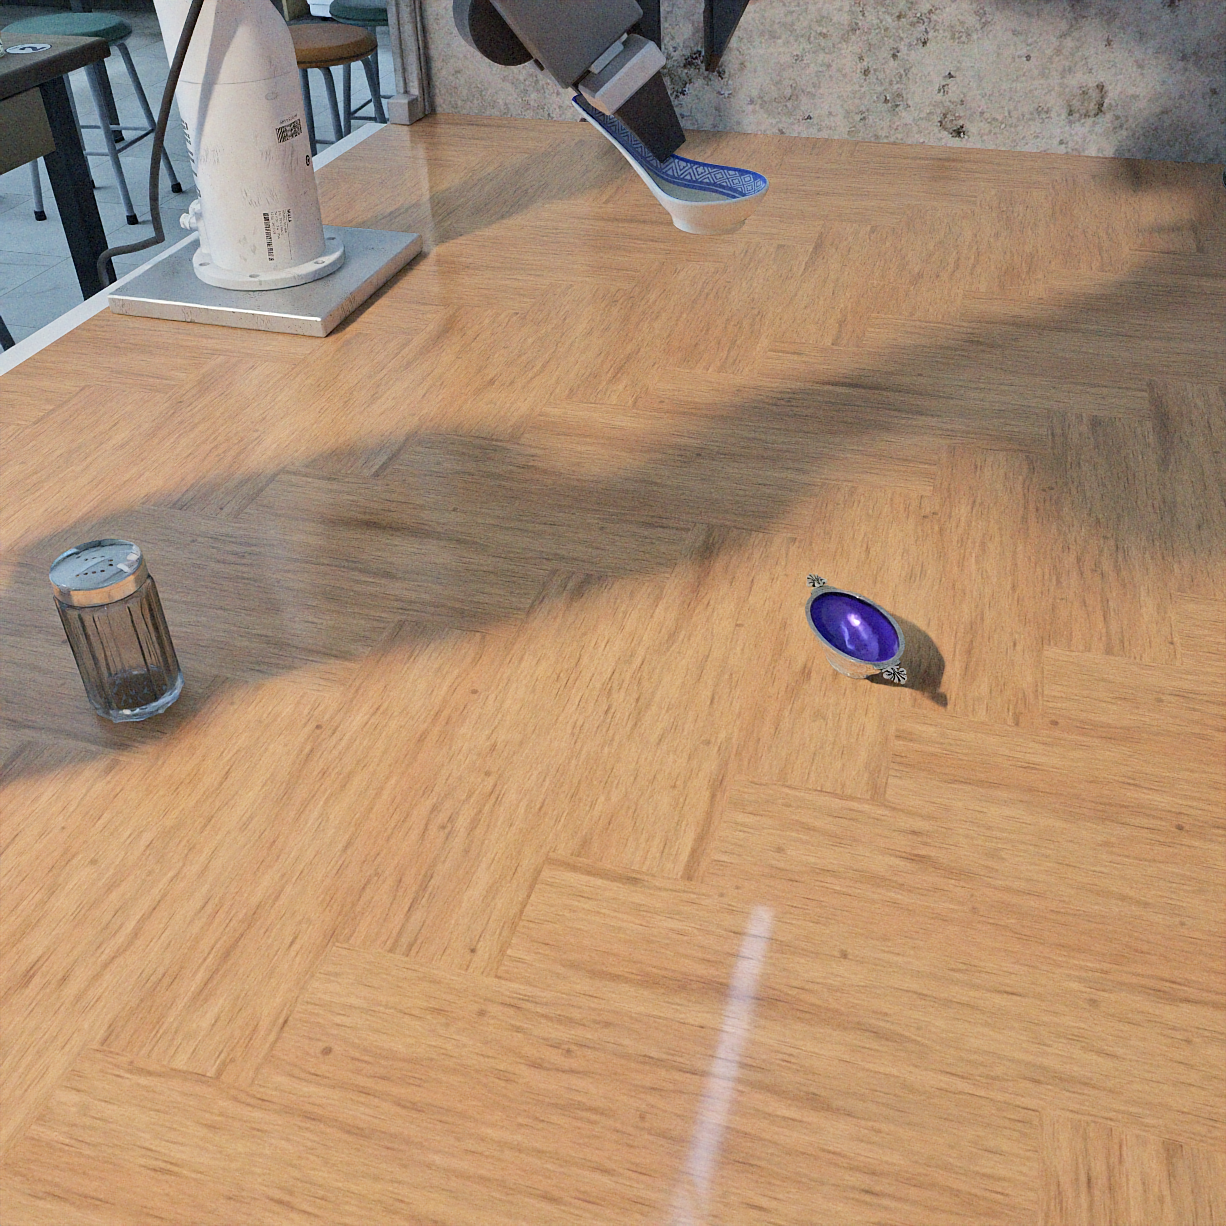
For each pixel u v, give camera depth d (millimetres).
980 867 514
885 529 723
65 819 544
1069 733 579
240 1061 446
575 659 630
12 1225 399
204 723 594
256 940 489
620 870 516
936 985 468
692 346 931
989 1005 460
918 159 1294
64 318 999
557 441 815
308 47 2929
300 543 720
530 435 822
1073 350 915
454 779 561
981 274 1037
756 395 864
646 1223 396
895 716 591
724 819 538
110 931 494
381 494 764
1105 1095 430
